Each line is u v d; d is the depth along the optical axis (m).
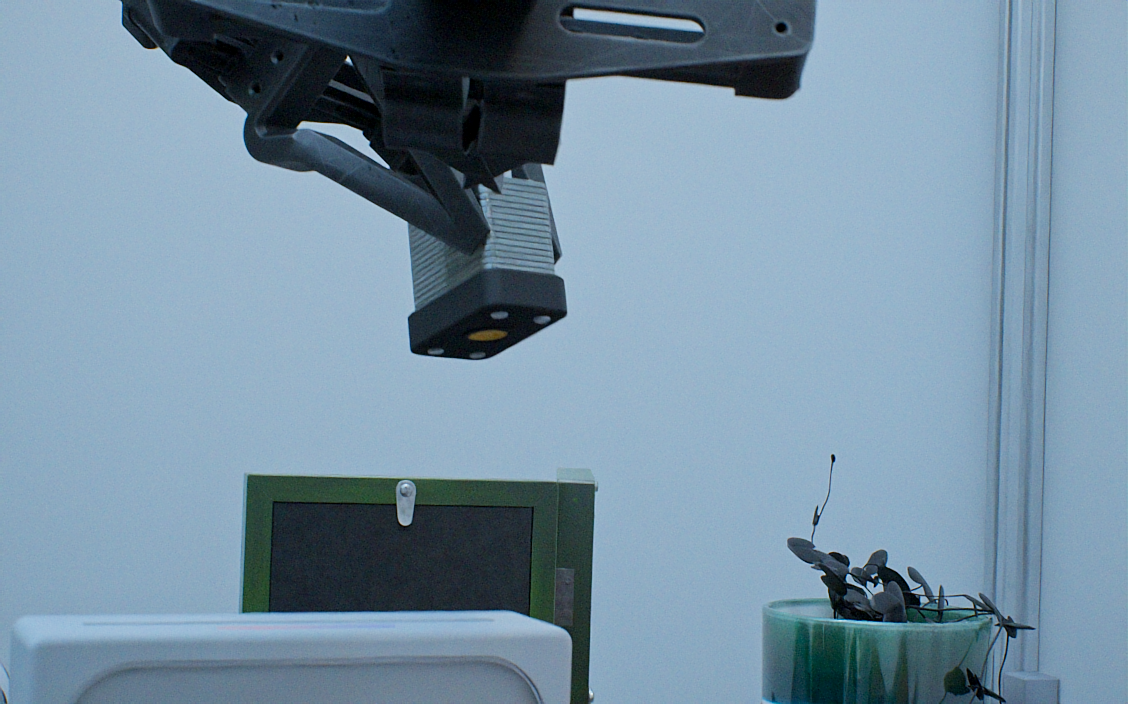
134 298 1.285
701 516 1.390
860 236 1.428
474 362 1.347
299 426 1.313
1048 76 1.438
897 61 1.438
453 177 0.587
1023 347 1.437
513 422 1.354
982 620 0.988
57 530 1.269
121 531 1.280
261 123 0.603
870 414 1.428
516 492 0.802
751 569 1.400
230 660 0.438
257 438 1.305
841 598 1.010
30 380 1.266
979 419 1.452
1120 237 1.350
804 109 1.417
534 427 1.358
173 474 1.290
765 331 1.406
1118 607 1.334
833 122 1.423
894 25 1.438
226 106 1.303
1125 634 1.325
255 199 1.307
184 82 1.296
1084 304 1.390
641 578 1.377
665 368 1.385
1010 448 1.425
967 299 1.451
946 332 1.445
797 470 1.411
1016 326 1.428
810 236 1.417
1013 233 1.429
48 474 1.268
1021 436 1.435
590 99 1.373
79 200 1.276
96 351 1.277
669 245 1.387
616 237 1.376
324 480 0.784
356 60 0.589
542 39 0.441
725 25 0.444
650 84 1.385
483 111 0.479
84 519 1.274
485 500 0.799
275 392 1.309
